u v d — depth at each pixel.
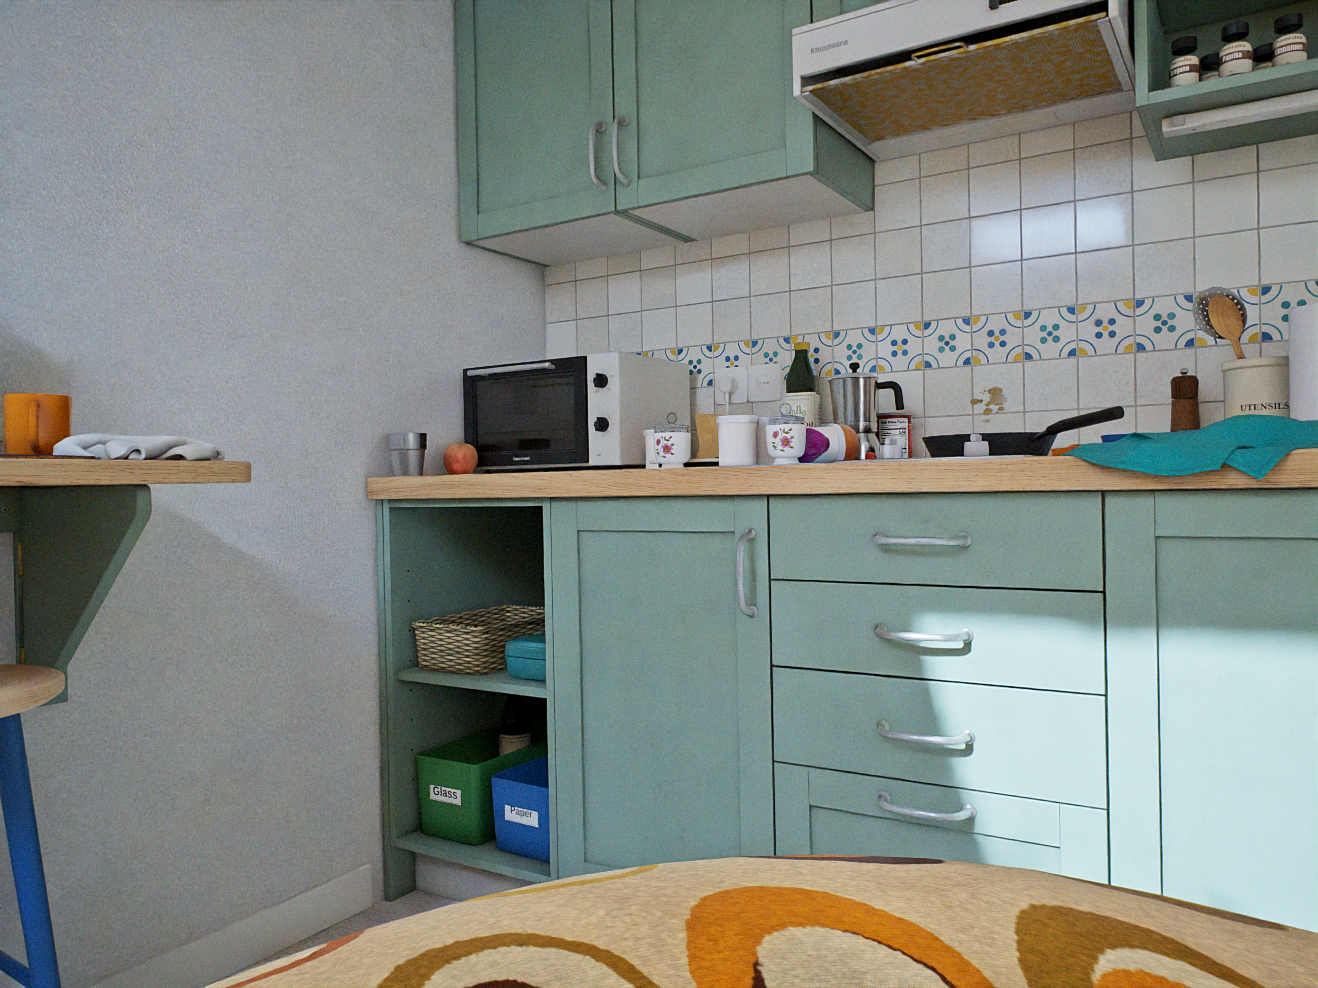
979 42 1.639
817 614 1.533
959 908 0.347
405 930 0.325
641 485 1.674
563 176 2.125
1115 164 1.830
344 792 1.994
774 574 1.571
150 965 1.634
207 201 1.754
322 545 1.956
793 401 2.065
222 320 1.776
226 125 1.788
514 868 1.876
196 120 1.738
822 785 1.533
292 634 1.894
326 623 1.962
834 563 1.516
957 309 1.990
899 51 1.614
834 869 0.370
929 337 2.021
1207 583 1.255
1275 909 1.221
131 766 1.623
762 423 1.696
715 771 1.644
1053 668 1.348
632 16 2.014
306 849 1.914
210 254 1.757
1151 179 1.798
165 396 1.682
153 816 1.654
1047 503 1.349
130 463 1.207
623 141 2.031
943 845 1.441
